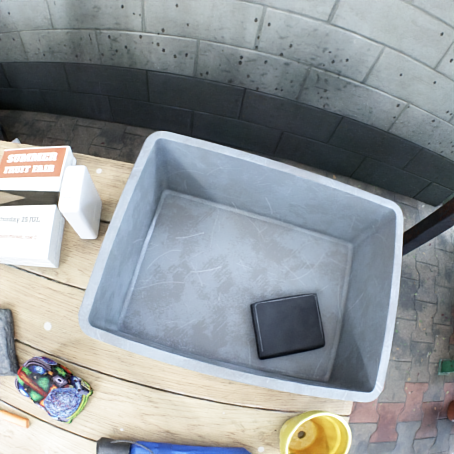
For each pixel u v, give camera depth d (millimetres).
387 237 484
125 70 1233
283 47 1007
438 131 1143
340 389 381
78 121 1569
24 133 1515
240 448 445
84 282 532
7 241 483
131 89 1340
